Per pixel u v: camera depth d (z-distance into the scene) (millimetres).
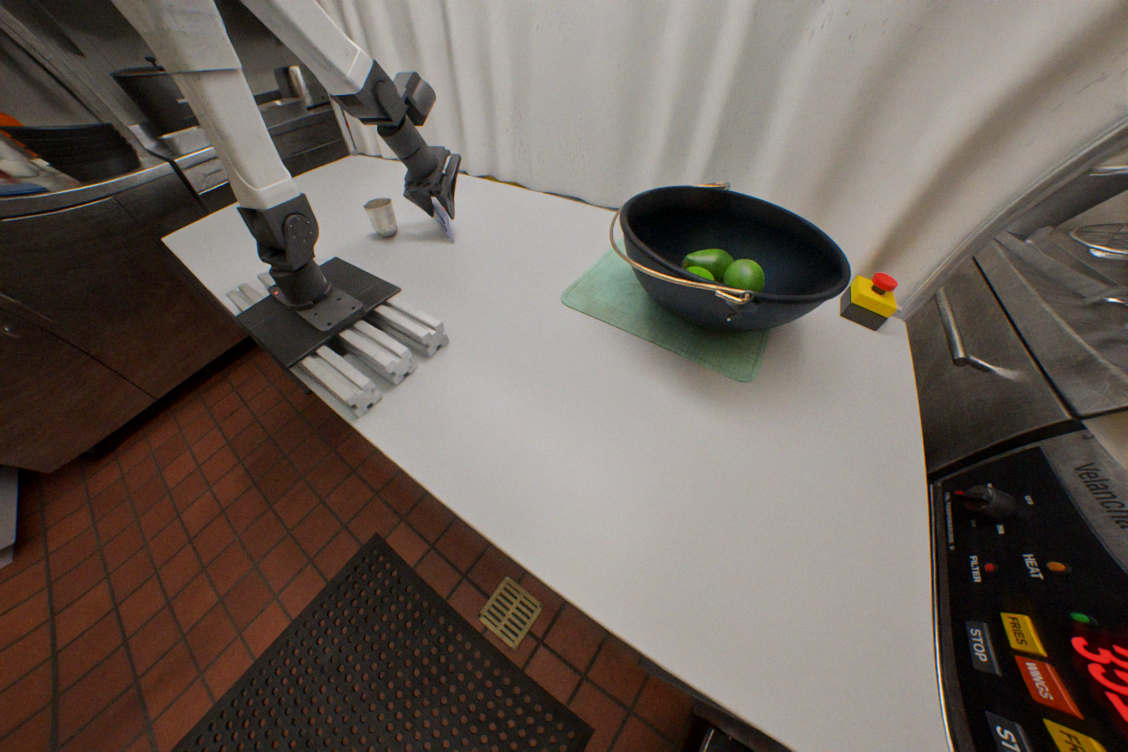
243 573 947
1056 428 303
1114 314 344
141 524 1024
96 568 922
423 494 1130
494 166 857
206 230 772
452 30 623
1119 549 232
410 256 617
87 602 859
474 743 707
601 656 834
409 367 420
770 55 406
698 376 422
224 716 711
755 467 341
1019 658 241
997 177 345
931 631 231
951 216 395
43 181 877
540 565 287
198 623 845
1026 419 326
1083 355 305
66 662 770
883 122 382
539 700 768
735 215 505
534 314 501
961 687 262
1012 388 358
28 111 990
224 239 723
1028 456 304
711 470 340
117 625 824
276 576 948
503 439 368
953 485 378
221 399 1398
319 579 950
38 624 825
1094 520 246
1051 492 273
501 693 783
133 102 1127
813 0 344
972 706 251
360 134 1044
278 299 454
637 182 683
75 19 986
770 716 209
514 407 394
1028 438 324
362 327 430
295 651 823
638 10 448
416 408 395
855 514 303
